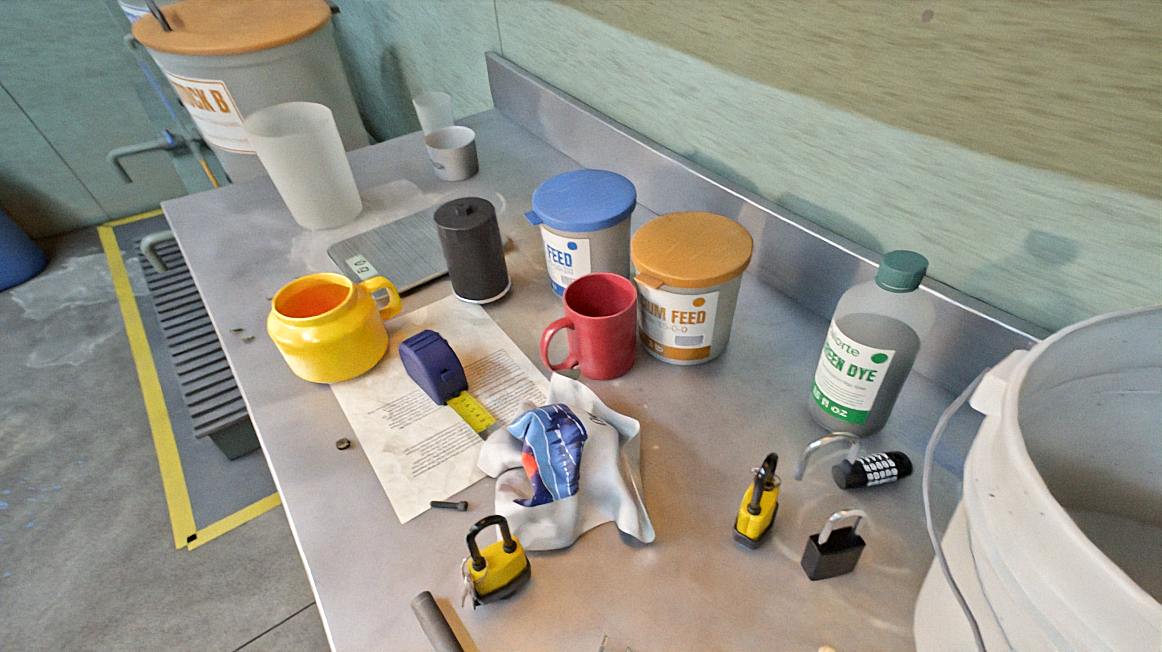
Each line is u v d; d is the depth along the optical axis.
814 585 0.515
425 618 0.500
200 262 0.927
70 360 2.147
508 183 1.048
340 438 0.664
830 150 0.663
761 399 0.660
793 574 0.522
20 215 2.636
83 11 2.412
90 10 2.419
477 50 1.274
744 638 0.489
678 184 0.865
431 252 0.880
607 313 0.723
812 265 0.722
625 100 0.921
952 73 0.542
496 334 0.766
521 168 1.083
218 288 0.878
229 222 1.005
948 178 0.578
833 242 0.686
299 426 0.681
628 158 0.941
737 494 0.578
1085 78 0.478
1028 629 0.332
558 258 0.746
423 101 1.695
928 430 0.618
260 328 0.809
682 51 0.782
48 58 2.433
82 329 2.261
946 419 0.387
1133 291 0.510
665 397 0.671
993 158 0.543
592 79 0.970
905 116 0.586
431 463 0.628
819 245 0.701
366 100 2.203
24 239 2.487
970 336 0.605
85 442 1.882
